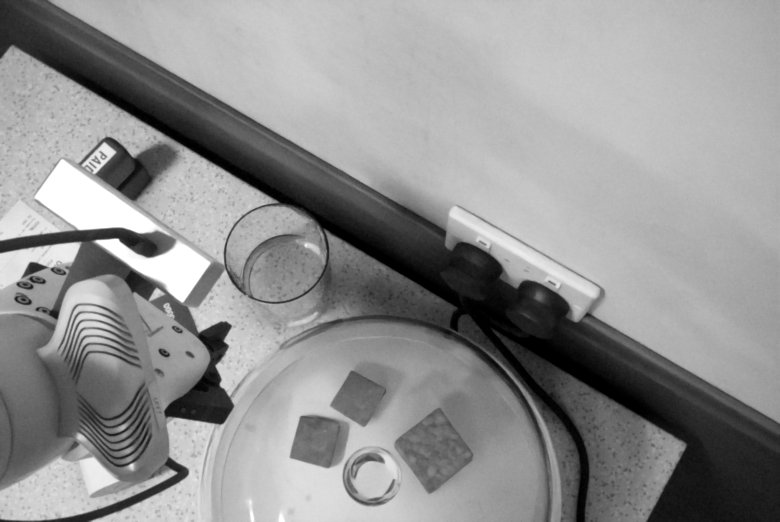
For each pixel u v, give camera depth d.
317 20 0.530
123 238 0.410
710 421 0.773
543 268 0.646
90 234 0.394
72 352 0.416
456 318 0.810
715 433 0.794
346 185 0.741
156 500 0.799
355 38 0.523
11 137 0.895
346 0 0.489
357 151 0.683
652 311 0.630
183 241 0.444
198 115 0.836
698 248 0.510
